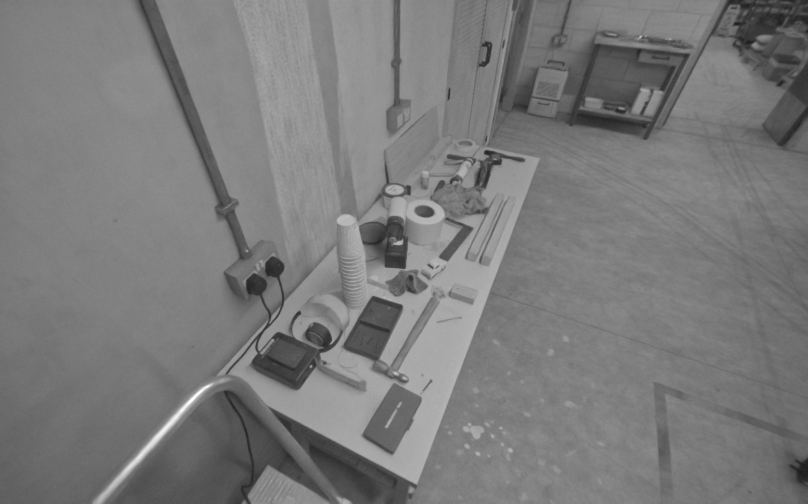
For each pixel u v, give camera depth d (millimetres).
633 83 4063
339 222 944
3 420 567
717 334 2069
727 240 2706
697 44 3642
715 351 1984
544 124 4256
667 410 1734
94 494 413
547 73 4104
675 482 1507
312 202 1168
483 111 3183
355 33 1109
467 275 1269
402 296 1191
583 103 4181
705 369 1901
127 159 619
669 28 3656
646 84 3936
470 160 1795
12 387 565
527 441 1617
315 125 1064
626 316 2153
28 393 588
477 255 1320
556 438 1629
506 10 2839
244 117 819
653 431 1660
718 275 2426
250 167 880
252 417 1223
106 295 655
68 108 525
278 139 940
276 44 841
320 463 1535
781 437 1650
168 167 690
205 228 812
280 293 1156
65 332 611
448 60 1946
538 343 2001
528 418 1693
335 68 1070
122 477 429
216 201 817
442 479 1499
